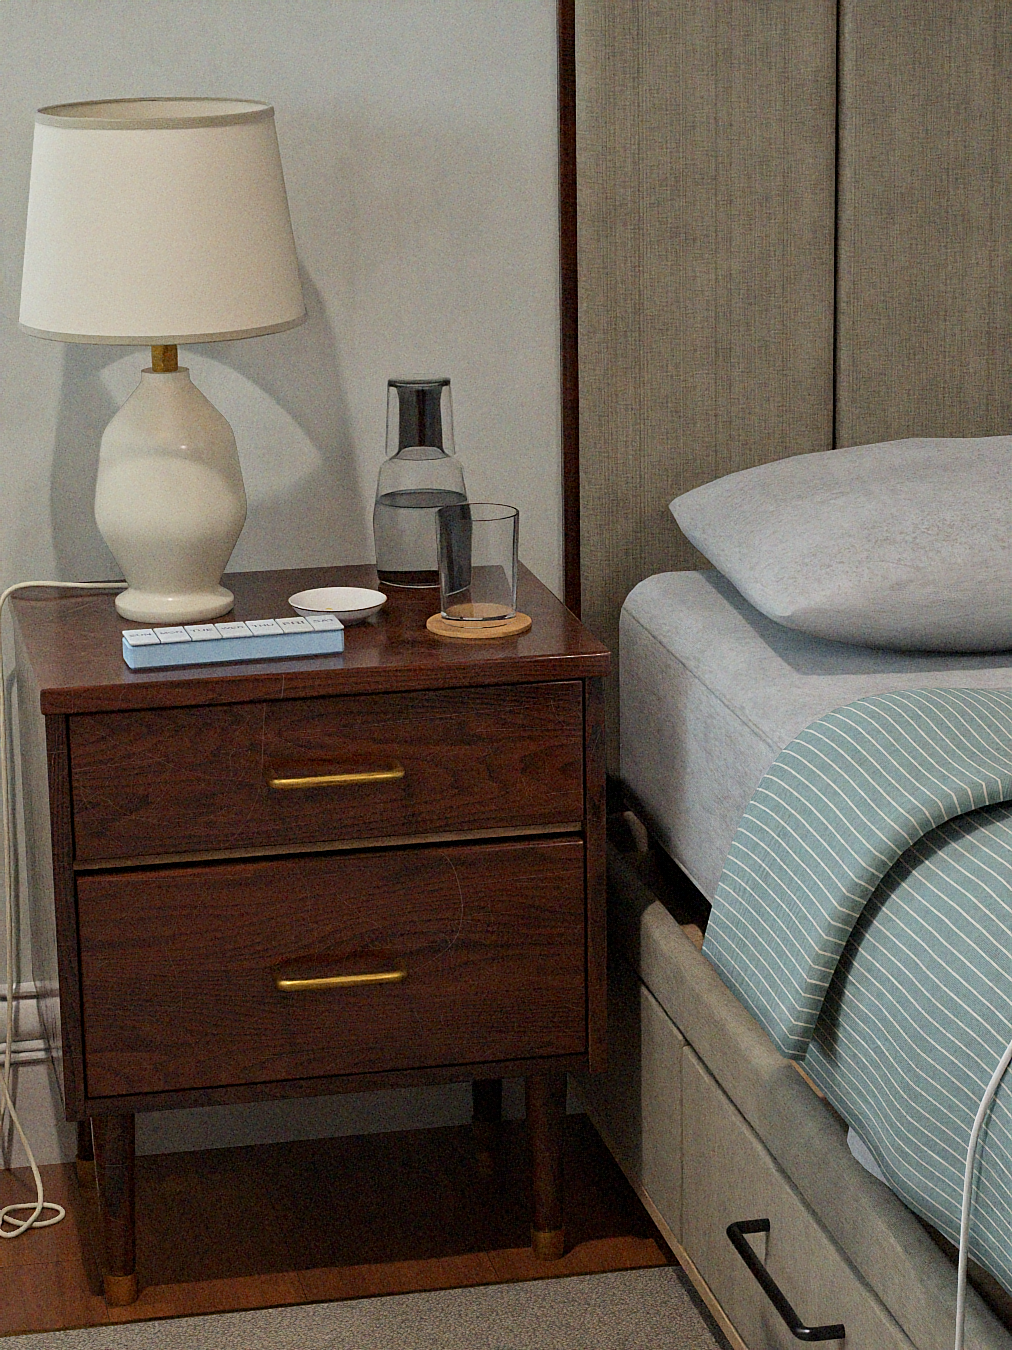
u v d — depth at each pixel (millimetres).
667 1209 3081
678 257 3267
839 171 3295
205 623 3088
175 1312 3072
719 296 3285
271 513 3306
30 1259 3187
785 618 2844
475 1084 3411
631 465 3309
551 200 3286
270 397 3277
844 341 3330
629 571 3336
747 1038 2791
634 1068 3172
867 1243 2478
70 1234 3241
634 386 3290
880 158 3285
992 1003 2185
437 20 3220
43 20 3144
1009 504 2935
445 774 2977
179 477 3043
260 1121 3443
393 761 2957
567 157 3260
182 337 2946
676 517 3209
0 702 3239
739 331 3298
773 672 2894
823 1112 2630
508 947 3030
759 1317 2791
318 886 2978
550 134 3270
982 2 3267
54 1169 3394
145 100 3119
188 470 3045
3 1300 3102
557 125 3263
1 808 3323
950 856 2374
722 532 3063
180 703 2898
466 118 3249
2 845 3332
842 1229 2539
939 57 3272
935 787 2404
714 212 3263
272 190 2999
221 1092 3017
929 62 3271
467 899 3011
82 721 2897
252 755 2936
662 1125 3078
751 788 2835
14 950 3361
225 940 2973
